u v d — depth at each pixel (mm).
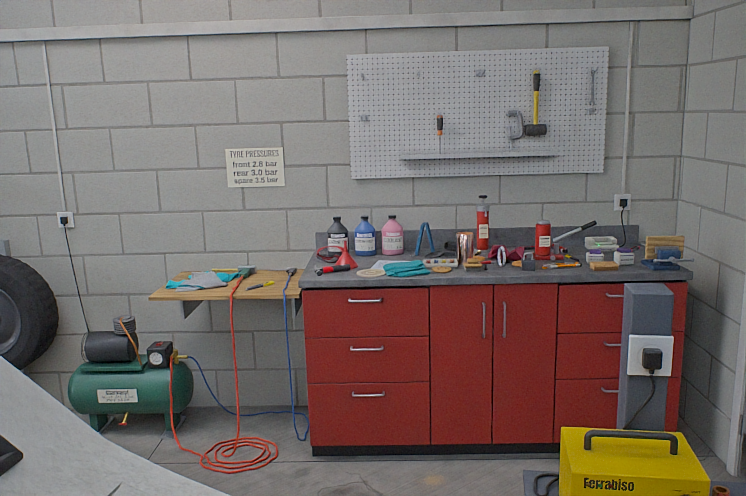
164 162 3403
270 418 3535
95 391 3284
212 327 3590
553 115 3276
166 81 3315
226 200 3437
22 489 637
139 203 3452
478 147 3319
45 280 3556
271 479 2942
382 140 3324
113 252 3513
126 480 744
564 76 3235
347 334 2921
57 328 3509
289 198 3425
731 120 2826
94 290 3561
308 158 3378
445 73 3246
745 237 2735
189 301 3217
